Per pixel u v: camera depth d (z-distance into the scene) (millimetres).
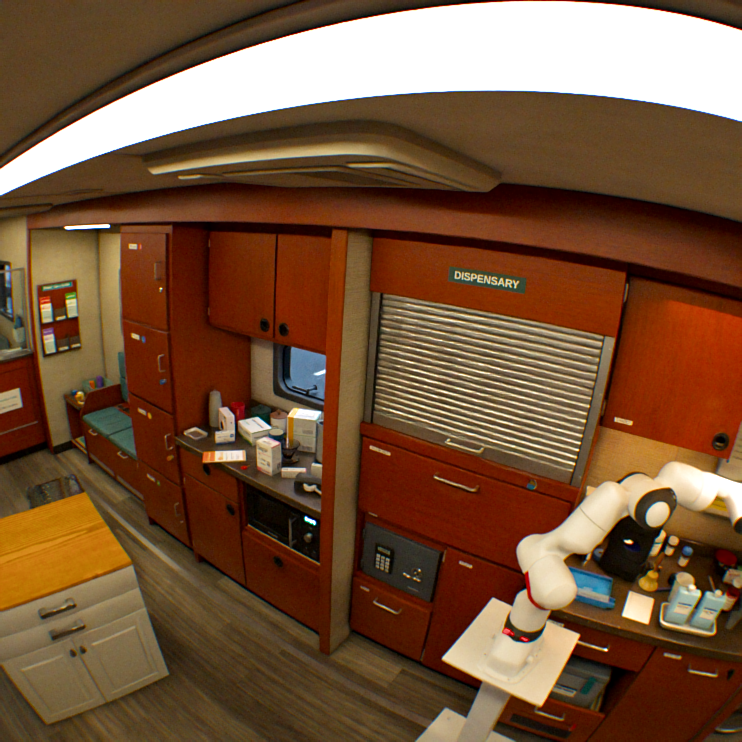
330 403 1694
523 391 1485
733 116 201
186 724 1563
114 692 1576
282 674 1957
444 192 1188
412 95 410
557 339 1389
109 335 3777
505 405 1532
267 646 2122
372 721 1729
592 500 1081
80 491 2636
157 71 289
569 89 258
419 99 423
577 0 152
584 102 341
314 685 1913
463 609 1772
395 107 465
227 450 2293
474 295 1474
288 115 525
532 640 1143
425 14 189
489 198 1127
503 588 1646
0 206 1839
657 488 1009
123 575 1565
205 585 2495
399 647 2033
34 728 1207
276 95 349
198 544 2567
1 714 1170
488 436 1589
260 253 2087
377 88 321
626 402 1382
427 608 1903
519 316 1408
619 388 1387
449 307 1564
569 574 1057
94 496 3150
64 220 2515
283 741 1574
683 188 630
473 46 215
